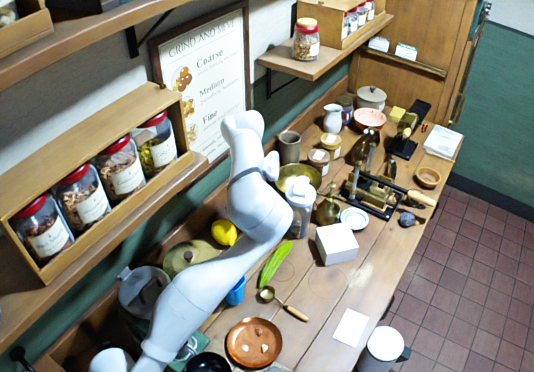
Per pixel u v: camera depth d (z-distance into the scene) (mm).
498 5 1856
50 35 428
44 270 568
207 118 1100
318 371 958
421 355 1851
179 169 782
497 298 2081
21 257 603
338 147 1540
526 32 1850
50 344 877
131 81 818
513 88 2087
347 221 1326
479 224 2505
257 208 646
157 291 807
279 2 1177
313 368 964
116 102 682
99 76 736
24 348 799
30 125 639
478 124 2366
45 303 568
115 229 681
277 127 1526
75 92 701
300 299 1117
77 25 448
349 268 1197
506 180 2469
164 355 631
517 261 2273
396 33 1675
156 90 712
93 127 625
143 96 696
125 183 681
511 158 2356
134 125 632
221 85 1091
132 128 631
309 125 1726
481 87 2209
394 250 1249
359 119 1738
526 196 2438
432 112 1814
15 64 372
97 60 715
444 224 2504
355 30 1311
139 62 814
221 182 1332
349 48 1270
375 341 1631
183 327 636
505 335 1904
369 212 1357
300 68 1140
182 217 1210
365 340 1022
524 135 2211
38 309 557
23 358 765
